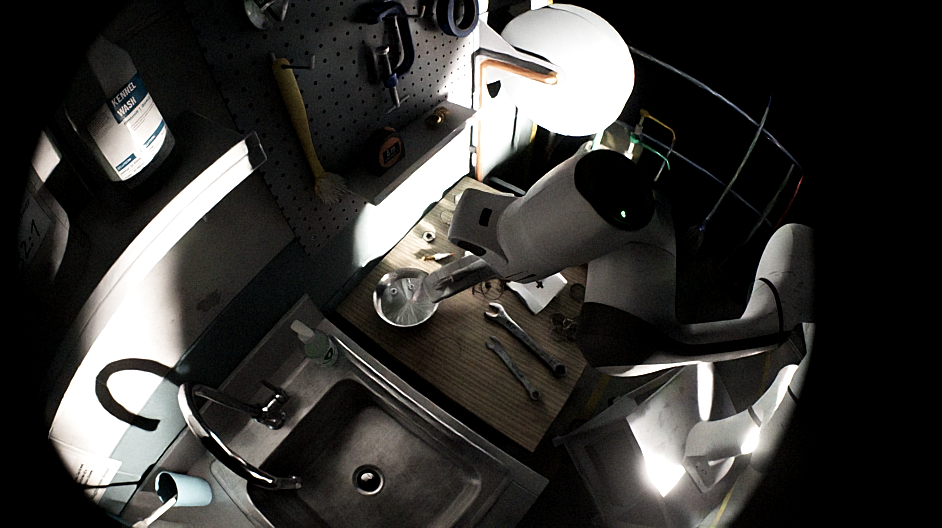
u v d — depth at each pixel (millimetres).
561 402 639
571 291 770
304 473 784
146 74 232
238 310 553
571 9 544
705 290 1590
